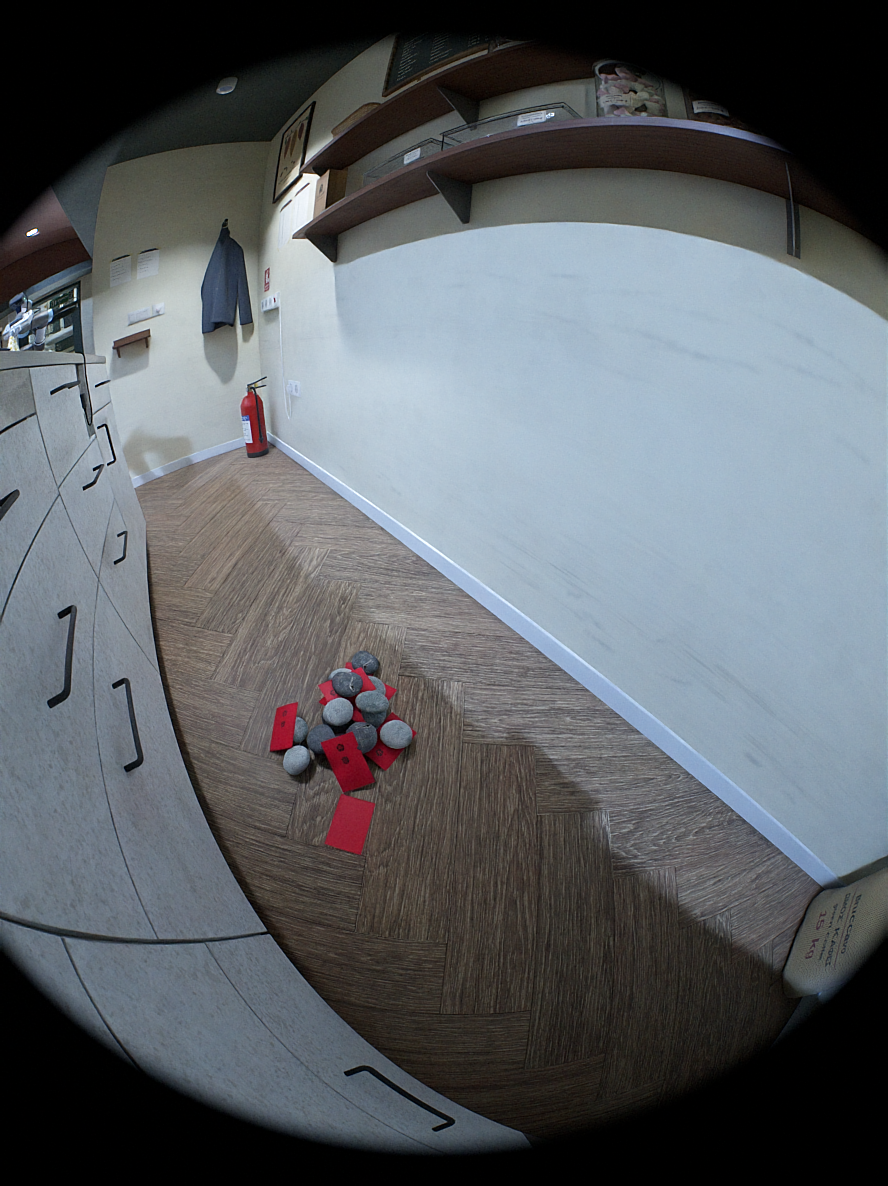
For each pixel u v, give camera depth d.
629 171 0.213
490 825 0.622
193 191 0.677
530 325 0.586
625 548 0.668
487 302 0.624
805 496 0.330
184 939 0.164
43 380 0.243
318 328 1.189
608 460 0.615
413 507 1.208
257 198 0.995
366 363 1.058
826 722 0.362
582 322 0.503
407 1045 0.233
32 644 0.196
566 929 0.436
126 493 0.926
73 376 0.393
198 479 1.783
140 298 1.030
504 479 0.850
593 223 0.348
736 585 0.493
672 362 0.421
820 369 0.214
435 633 1.016
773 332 0.249
